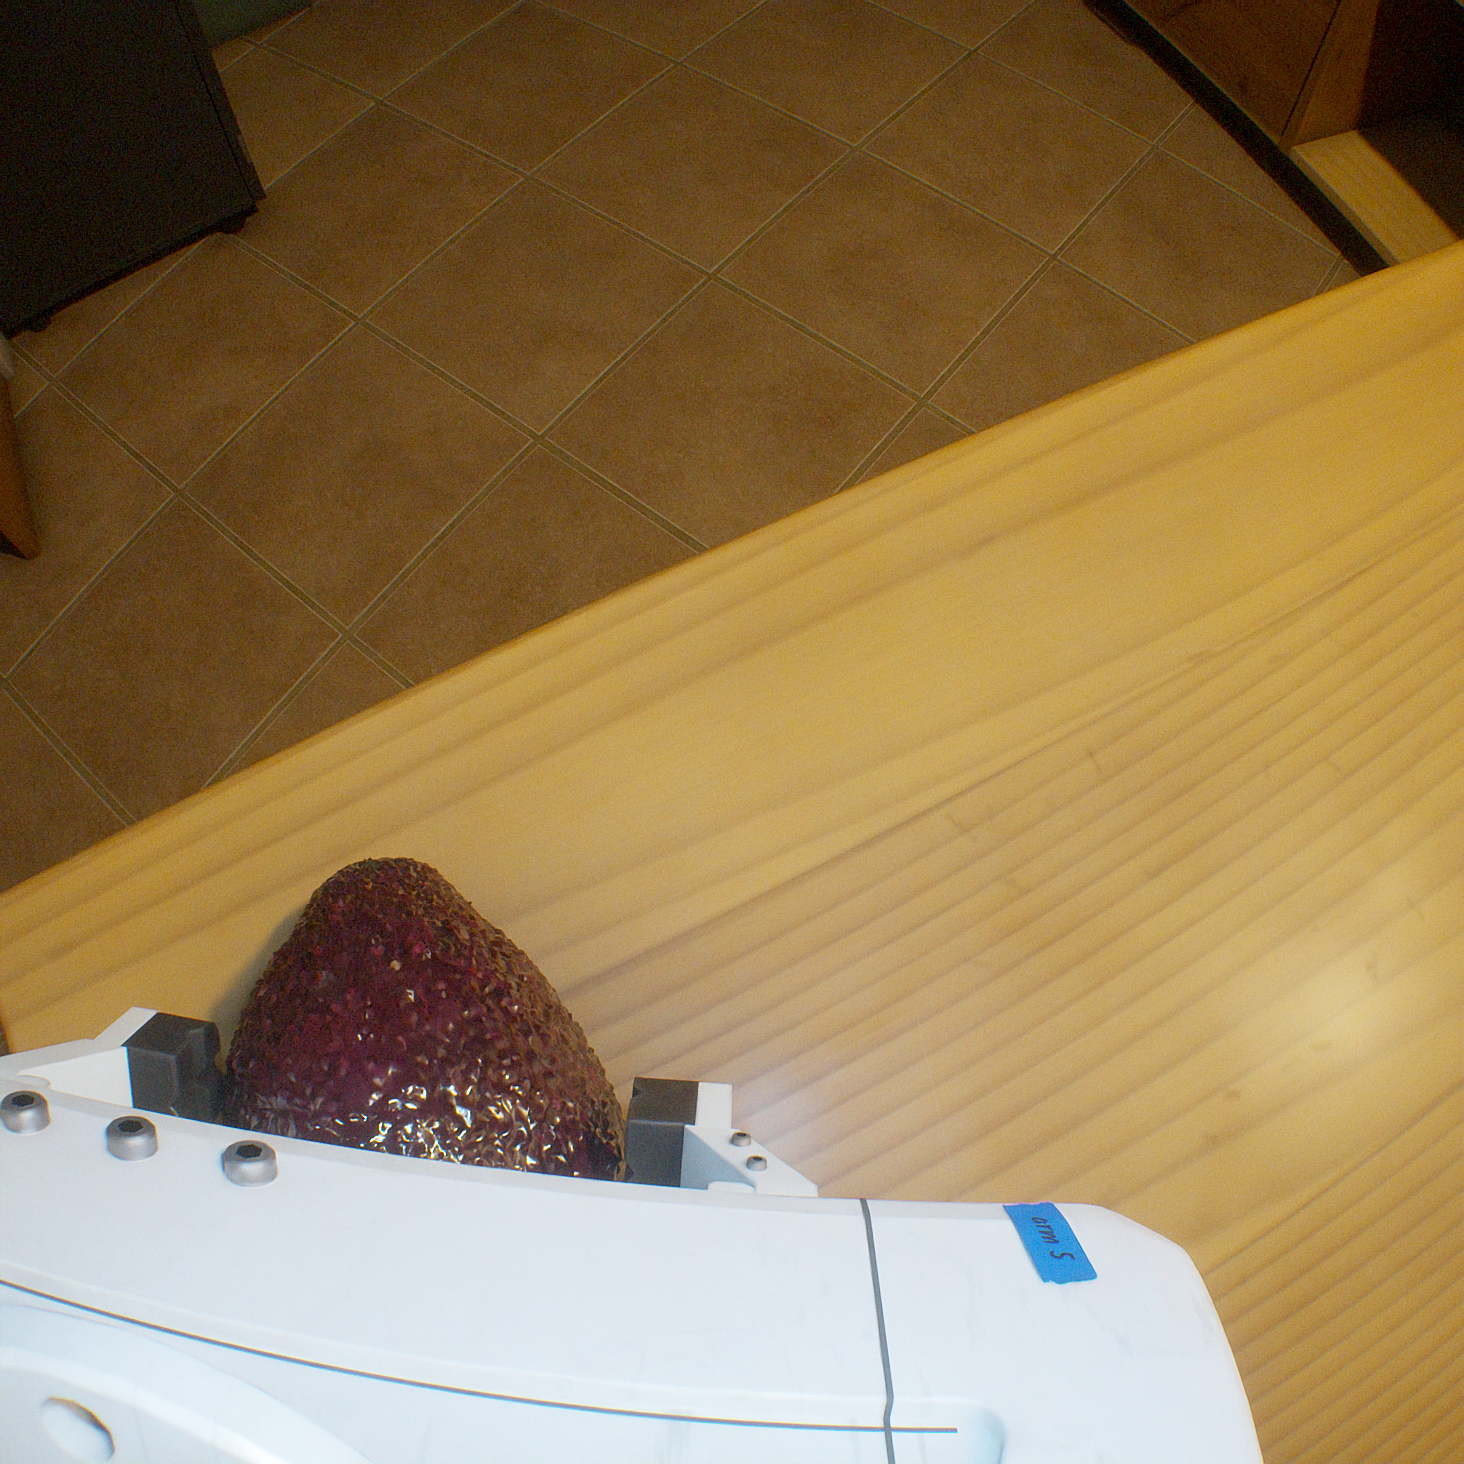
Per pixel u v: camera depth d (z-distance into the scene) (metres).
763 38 1.633
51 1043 0.227
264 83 1.615
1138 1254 0.122
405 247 1.475
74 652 1.266
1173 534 0.272
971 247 1.477
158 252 1.486
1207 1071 0.228
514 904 0.241
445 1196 0.125
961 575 0.268
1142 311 1.447
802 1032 0.232
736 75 1.599
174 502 1.336
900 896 0.242
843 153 1.538
